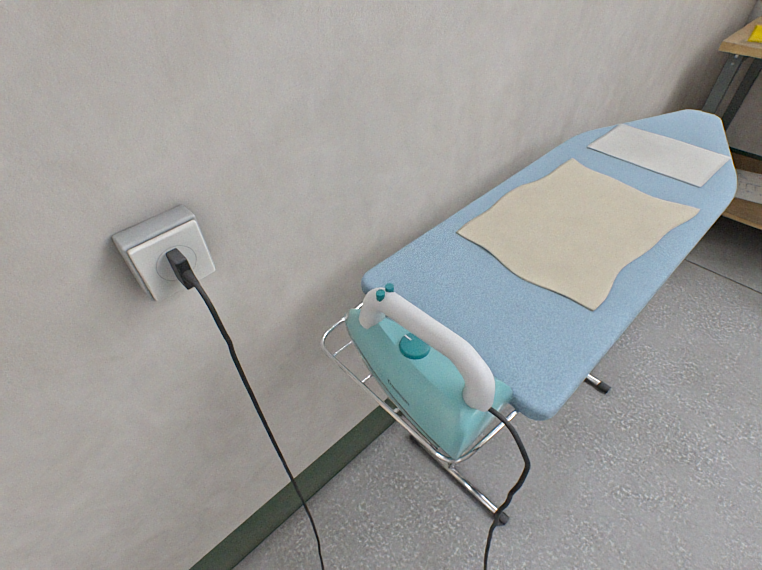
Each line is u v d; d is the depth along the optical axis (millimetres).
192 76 480
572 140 1080
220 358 743
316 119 627
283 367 885
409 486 1351
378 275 756
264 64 531
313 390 1015
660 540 1224
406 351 563
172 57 457
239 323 732
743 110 2257
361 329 633
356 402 1211
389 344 585
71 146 435
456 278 745
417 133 800
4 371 503
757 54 1590
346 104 651
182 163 523
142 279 526
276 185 639
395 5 620
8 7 355
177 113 490
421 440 563
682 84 1859
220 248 627
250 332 763
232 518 1059
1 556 635
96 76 420
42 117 407
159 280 533
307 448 1147
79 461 645
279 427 994
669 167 973
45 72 392
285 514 1267
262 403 898
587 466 1375
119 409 648
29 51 378
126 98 447
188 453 814
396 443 1451
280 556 1226
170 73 463
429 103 780
